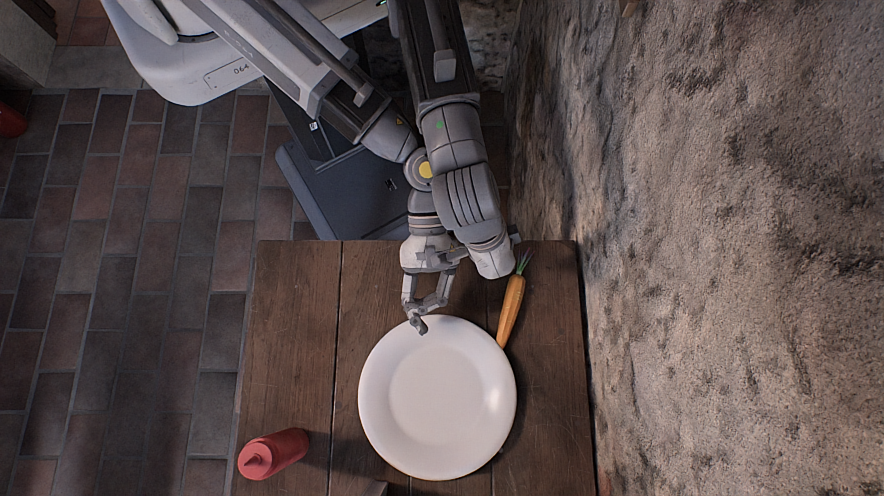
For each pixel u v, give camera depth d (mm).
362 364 806
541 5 1220
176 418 1578
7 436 1557
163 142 1862
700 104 477
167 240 1750
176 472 1532
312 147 1447
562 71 1001
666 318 558
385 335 800
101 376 1613
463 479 758
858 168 300
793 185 359
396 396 786
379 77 1854
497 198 497
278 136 1875
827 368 322
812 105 336
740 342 417
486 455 745
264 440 623
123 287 1698
